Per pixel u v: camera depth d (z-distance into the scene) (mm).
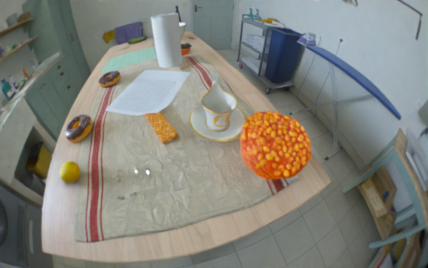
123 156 314
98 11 1745
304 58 1622
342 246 604
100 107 440
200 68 601
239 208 239
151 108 421
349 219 754
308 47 1115
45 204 195
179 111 416
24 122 736
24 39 796
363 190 738
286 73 1758
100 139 346
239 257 740
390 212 469
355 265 406
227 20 2734
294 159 231
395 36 347
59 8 1077
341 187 993
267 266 664
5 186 366
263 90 2044
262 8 1964
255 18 1823
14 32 530
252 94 474
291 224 863
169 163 306
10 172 446
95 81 584
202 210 239
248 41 2061
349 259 483
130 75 587
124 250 177
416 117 337
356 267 384
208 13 2514
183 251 188
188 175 287
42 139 1053
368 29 612
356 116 1086
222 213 234
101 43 2223
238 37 3044
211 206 244
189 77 548
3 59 447
